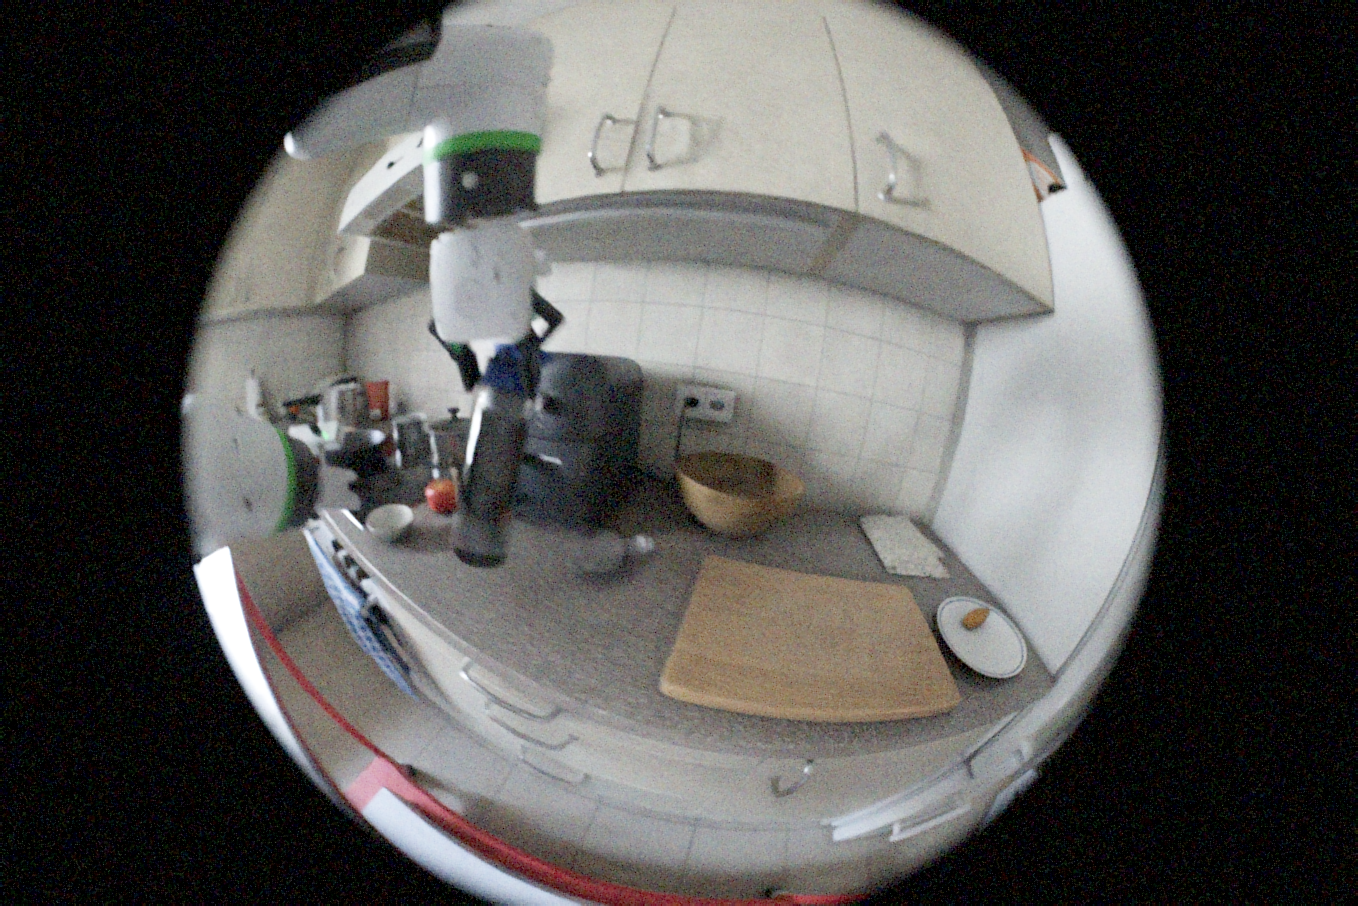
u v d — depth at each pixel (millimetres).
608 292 729
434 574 322
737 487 692
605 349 766
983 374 482
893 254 375
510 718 361
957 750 186
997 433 428
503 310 218
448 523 446
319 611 651
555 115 335
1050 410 266
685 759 272
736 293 665
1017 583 283
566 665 255
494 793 394
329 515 329
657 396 764
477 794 363
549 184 378
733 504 470
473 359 278
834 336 636
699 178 335
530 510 487
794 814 317
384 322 964
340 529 314
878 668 238
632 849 317
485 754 523
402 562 317
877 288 558
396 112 55
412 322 913
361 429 795
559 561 426
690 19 203
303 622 529
